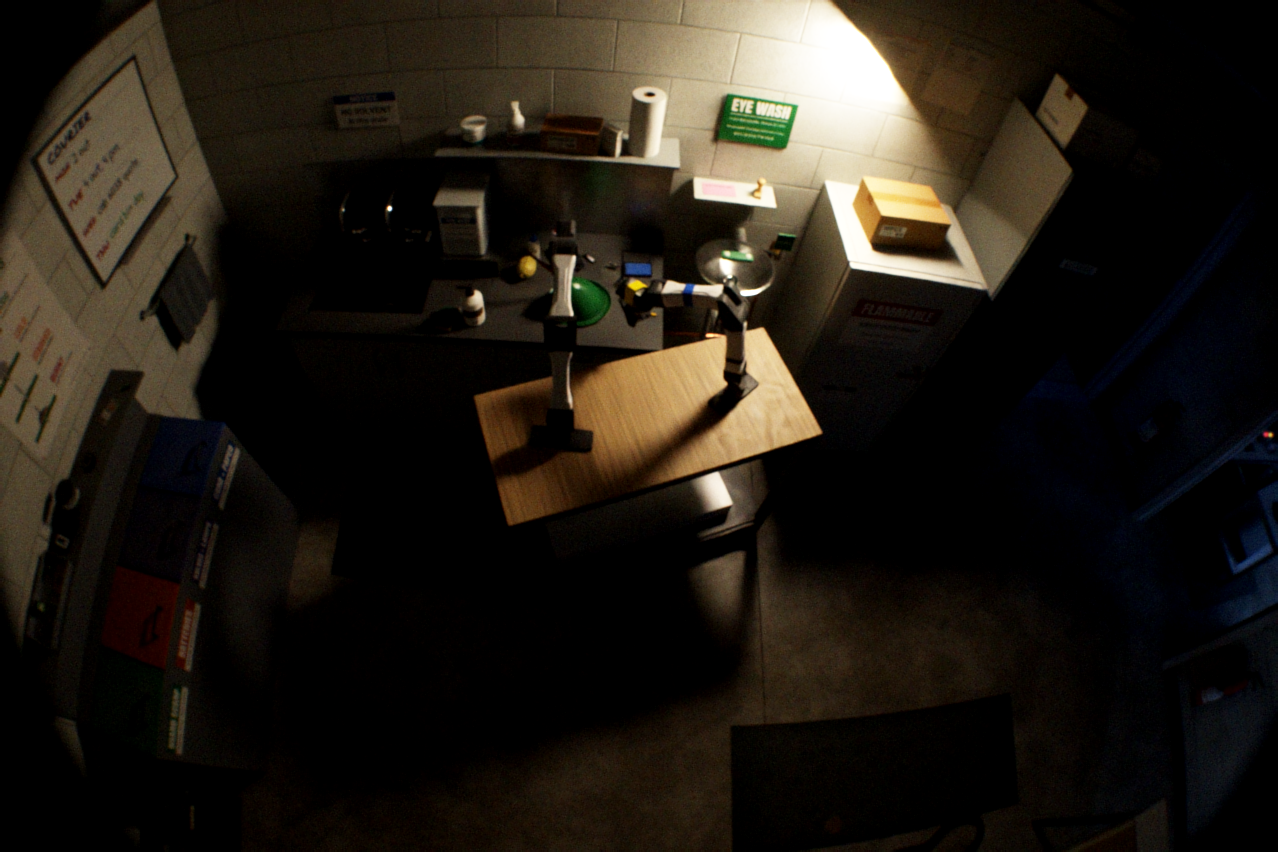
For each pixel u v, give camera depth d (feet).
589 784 7.064
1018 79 5.822
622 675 7.964
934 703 8.082
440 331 7.055
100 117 3.993
